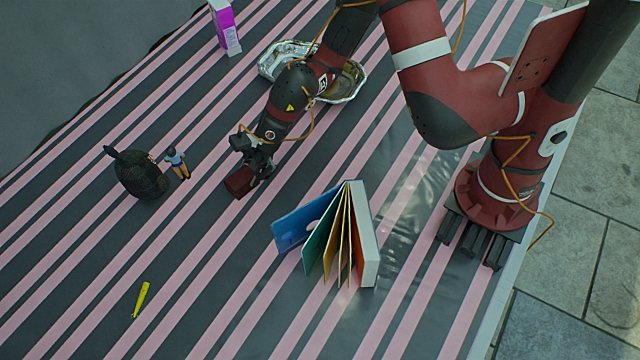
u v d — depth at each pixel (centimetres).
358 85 131.4
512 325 179.7
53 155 125.1
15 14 106.1
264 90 136.7
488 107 77.7
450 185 116.3
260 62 137.9
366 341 95.4
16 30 107.7
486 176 98.0
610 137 230.4
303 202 114.7
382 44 146.8
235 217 112.8
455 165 119.7
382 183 117.2
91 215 114.1
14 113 117.2
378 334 96.1
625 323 178.8
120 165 104.3
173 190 117.7
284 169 120.4
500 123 80.5
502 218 103.0
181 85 138.8
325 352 94.4
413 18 74.6
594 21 61.5
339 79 138.3
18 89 115.4
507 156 90.6
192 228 111.4
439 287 101.5
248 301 100.9
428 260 105.1
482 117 77.9
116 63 138.8
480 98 77.4
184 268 105.6
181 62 144.6
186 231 111.0
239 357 94.3
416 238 108.3
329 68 104.9
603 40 62.5
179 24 153.7
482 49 144.3
